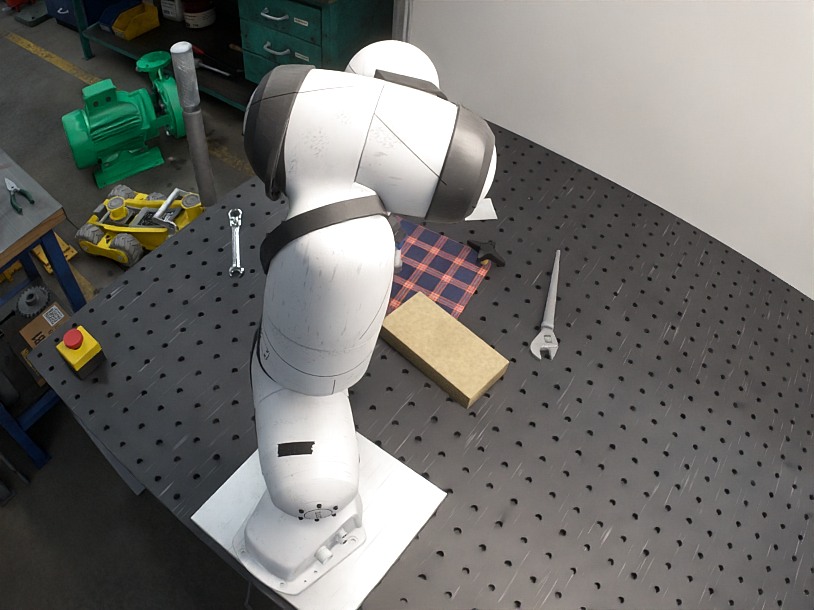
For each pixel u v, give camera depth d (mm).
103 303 1211
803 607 857
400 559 928
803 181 1178
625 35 1260
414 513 960
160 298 1228
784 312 1303
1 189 1342
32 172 2568
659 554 937
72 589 1457
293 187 485
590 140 1517
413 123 467
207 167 1890
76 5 2970
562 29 1354
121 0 3365
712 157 1314
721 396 1146
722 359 1205
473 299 1271
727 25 1078
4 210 1293
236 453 1026
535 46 1433
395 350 1181
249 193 1441
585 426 1095
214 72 2753
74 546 1540
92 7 3215
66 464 1701
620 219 1460
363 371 587
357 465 643
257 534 851
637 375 1171
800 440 1080
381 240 475
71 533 1564
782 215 1270
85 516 1604
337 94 465
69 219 2371
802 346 1240
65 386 1079
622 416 1110
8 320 1781
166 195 2479
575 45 1362
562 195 1500
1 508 1576
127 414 1055
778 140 1165
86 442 1757
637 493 1011
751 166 1254
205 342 1166
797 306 1319
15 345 1681
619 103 1391
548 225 1426
